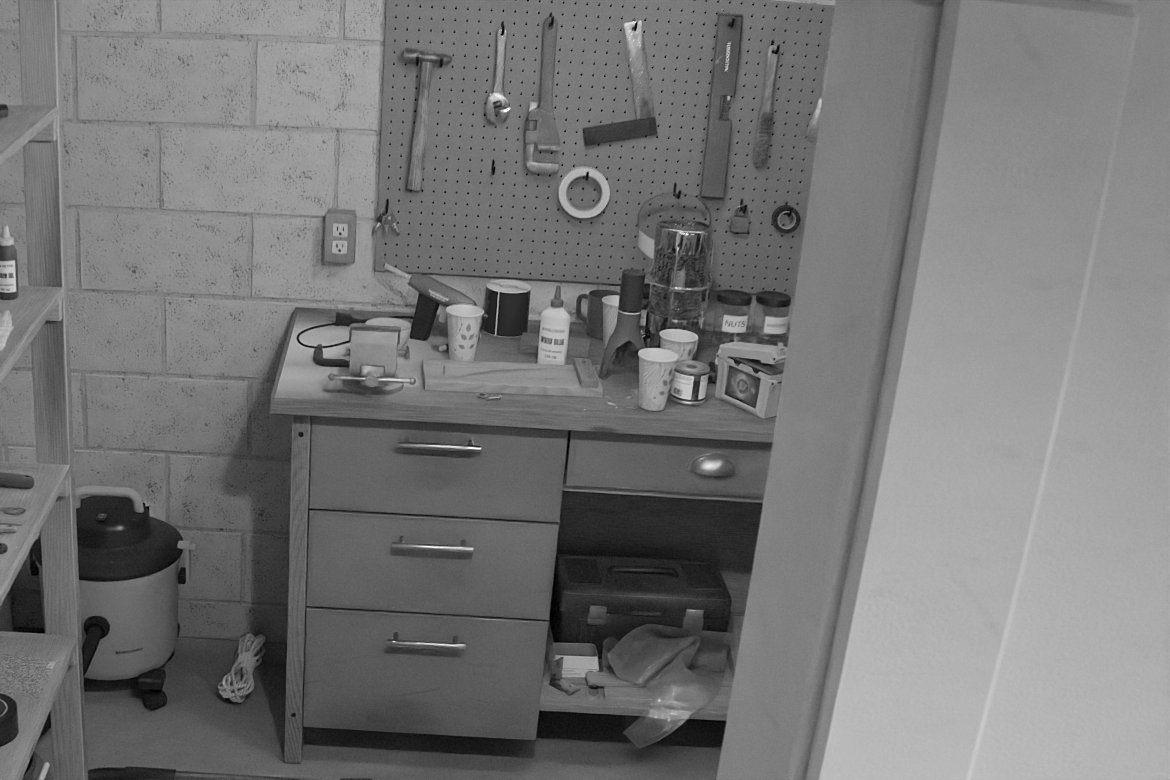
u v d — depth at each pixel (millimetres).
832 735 606
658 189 3572
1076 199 506
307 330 3604
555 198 3597
